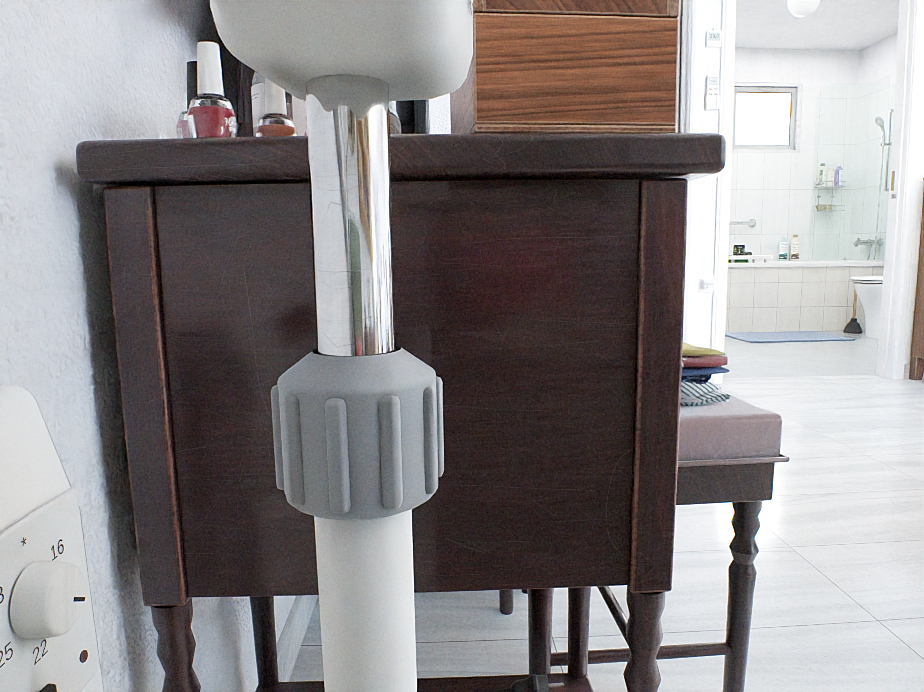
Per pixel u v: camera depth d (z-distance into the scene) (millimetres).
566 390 479
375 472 182
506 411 480
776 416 788
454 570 497
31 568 262
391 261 194
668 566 496
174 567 482
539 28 442
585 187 458
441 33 160
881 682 956
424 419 191
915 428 2319
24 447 288
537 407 480
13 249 381
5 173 374
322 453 181
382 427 180
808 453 2065
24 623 252
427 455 192
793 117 5585
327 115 179
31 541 268
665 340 469
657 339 469
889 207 3184
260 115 567
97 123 481
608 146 428
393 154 424
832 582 1258
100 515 476
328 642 204
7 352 374
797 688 952
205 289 459
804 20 4764
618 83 452
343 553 194
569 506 493
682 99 3023
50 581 258
